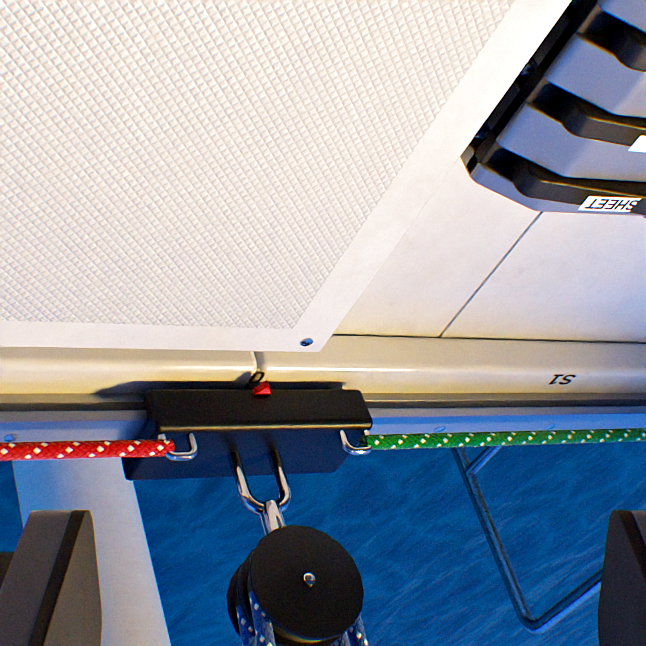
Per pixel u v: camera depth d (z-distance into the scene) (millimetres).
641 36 560
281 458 771
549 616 1974
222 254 617
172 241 596
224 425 720
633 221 791
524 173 621
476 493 2157
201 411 718
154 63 498
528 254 787
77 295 610
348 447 757
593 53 572
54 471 911
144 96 511
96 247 583
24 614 129
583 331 897
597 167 629
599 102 591
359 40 521
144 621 859
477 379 844
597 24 569
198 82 513
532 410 869
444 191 704
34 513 146
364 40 522
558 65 581
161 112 522
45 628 126
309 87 536
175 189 565
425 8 517
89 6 464
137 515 922
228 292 645
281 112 543
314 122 555
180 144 541
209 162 557
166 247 599
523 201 640
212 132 541
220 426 719
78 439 711
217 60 506
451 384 839
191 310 649
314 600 685
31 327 622
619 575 146
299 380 774
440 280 782
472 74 562
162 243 595
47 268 585
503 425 866
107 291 614
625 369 907
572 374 882
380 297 778
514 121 607
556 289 834
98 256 589
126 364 705
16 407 690
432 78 554
